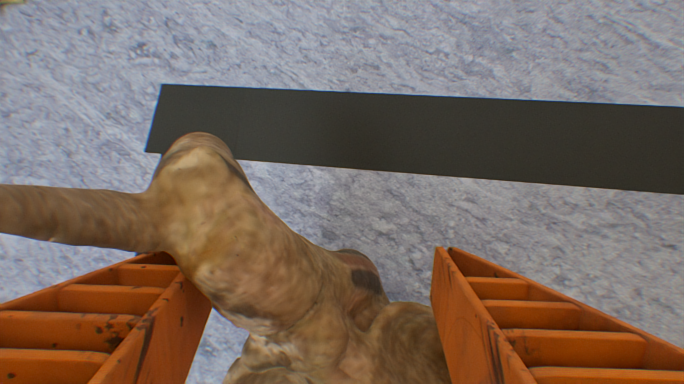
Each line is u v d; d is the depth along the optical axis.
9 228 0.054
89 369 0.065
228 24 0.227
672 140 0.177
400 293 0.181
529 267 0.175
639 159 0.178
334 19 0.217
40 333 0.076
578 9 0.198
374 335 0.118
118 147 0.220
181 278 0.092
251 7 0.227
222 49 0.224
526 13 0.201
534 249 0.176
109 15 0.242
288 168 0.202
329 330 0.101
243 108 0.214
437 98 0.198
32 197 0.059
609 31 0.193
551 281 0.172
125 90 0.228
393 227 0.188
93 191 0.076
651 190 0.174
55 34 0.245
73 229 0.064
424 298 0.179
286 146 0.205
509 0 0.204
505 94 0.194
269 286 0.089
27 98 0.237
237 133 0.211
